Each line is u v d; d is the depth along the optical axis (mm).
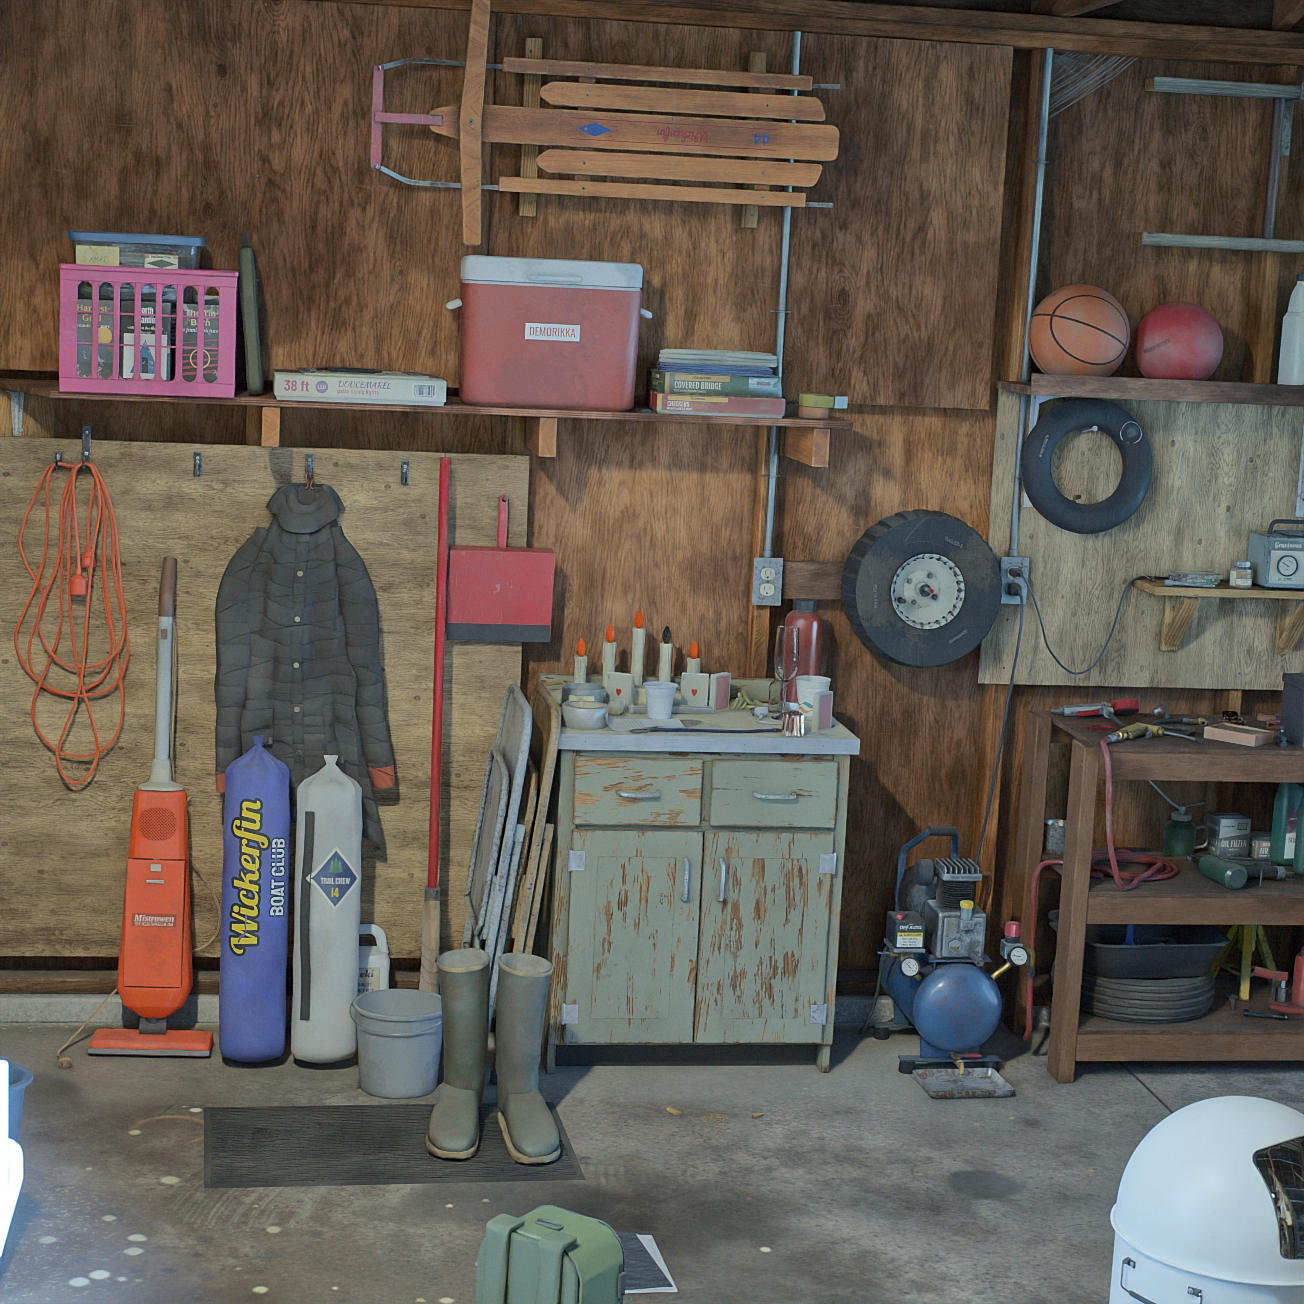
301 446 5620
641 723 5440
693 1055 5546
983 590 5674
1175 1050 5579
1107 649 5891
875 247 5645
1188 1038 5579
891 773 5967
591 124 5330
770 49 5532
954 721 5969
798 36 5515
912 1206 4763
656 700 5489
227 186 5403
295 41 5373
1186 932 5866
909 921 5473
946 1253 4539
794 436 5594
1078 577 5849
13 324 5383
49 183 5345
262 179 5412
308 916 5334
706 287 5601
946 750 5979
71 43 5303
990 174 5657
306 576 5442
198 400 5166
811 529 5834
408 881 5718
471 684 5662
